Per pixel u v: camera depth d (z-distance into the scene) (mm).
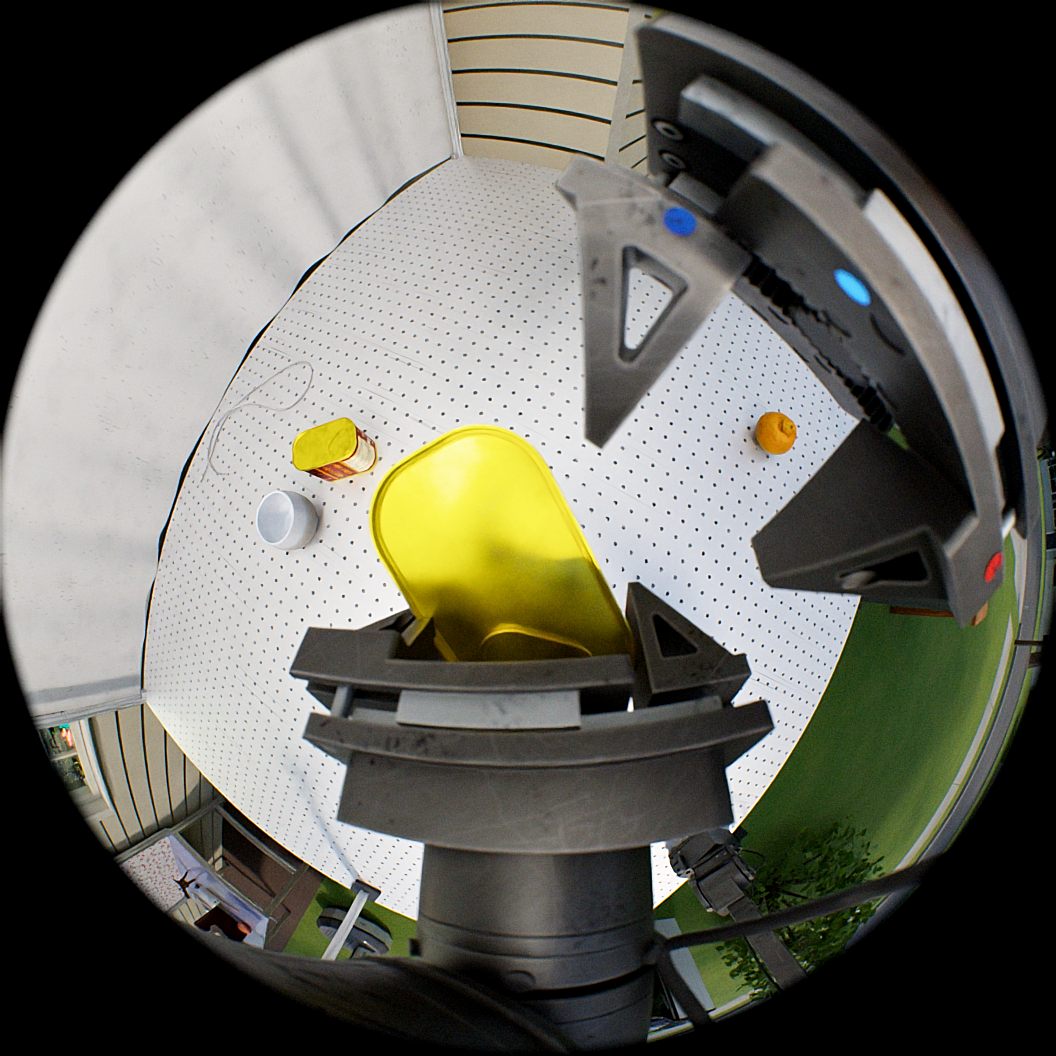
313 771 440
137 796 423
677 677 91
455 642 113
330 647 82
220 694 451
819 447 499
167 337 310
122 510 350
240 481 494
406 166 534
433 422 501
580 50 225
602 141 555
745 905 201
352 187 458
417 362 513
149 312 242
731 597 472
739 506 487
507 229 548
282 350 522
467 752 60
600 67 276
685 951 743
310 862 407
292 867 1000
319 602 473
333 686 83
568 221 551
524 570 108
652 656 98
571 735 61
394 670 76
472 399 505
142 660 609
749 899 212
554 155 667
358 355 516
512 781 57
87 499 249
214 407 505
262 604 472
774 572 66
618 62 242
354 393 508
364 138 359
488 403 504
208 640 463
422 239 548
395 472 102
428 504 104
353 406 506
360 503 489
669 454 495
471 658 114
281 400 510
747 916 179
